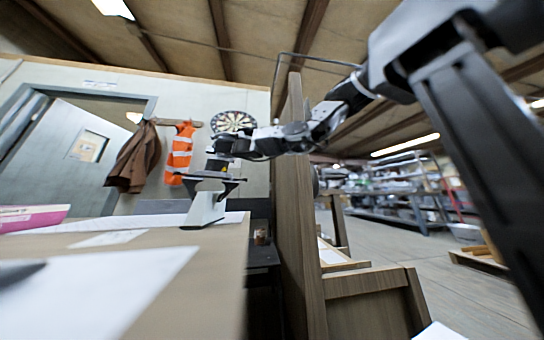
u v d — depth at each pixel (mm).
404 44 202
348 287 435
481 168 152
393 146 4471
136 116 2022
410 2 202
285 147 313
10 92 1111
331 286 427
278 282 576
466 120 159
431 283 969
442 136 176
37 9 1487
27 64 1218
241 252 181
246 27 1540
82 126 1460
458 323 676
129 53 1939
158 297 105
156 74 1429
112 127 1757
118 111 1978
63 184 1333
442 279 1011
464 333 629
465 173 155
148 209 893
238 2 1352
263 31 1568
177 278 128
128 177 898
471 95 158
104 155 1674
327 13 1389
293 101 668
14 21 1443
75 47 1786
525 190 124
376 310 453
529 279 117
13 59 1211
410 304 465
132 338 75
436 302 805
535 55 1664
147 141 1024
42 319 86
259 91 1607
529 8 132
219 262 156
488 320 690
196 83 1482
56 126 1273
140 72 1402
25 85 1144
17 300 102
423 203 2706
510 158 132
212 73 2188
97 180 1614
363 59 1857
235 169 1224
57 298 103
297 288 558
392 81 263
